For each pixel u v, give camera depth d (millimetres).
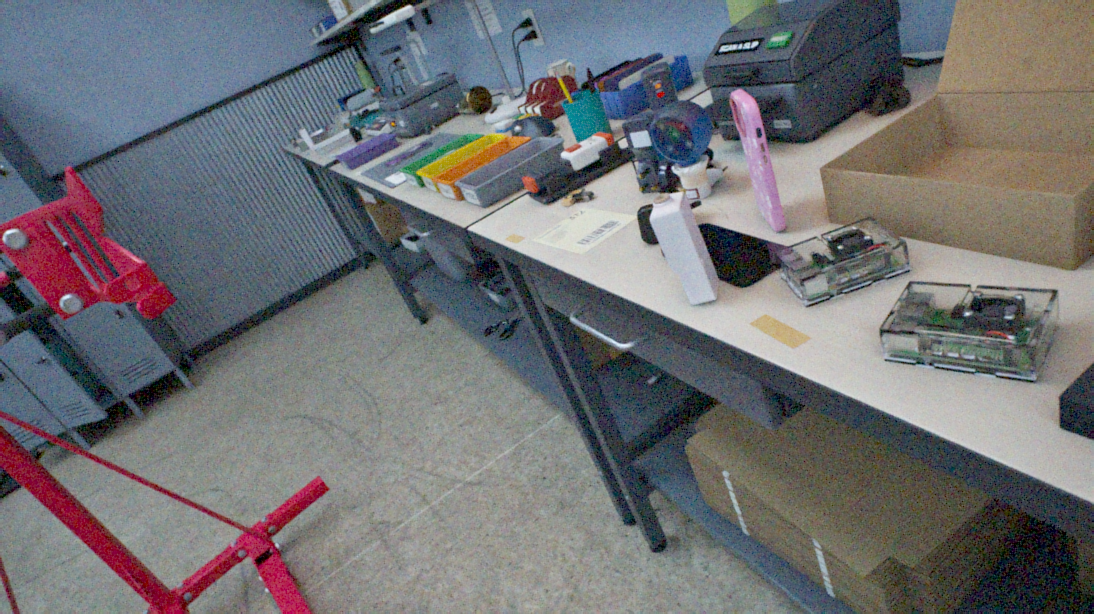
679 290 681
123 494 2836
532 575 1591
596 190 1051
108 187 3597
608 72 1504
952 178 654
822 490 1009
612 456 1356
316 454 2486
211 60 3680
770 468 1084
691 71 1519
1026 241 502
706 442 1192
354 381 2900
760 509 1073
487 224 1121
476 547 1744
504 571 1636
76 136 3489
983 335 451
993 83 641
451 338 2889
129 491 2839
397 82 3682
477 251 1378
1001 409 406
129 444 3292
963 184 523
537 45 2065
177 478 2766
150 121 3623
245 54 3748
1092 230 477
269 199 3989
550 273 882
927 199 559
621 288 734
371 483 2183
